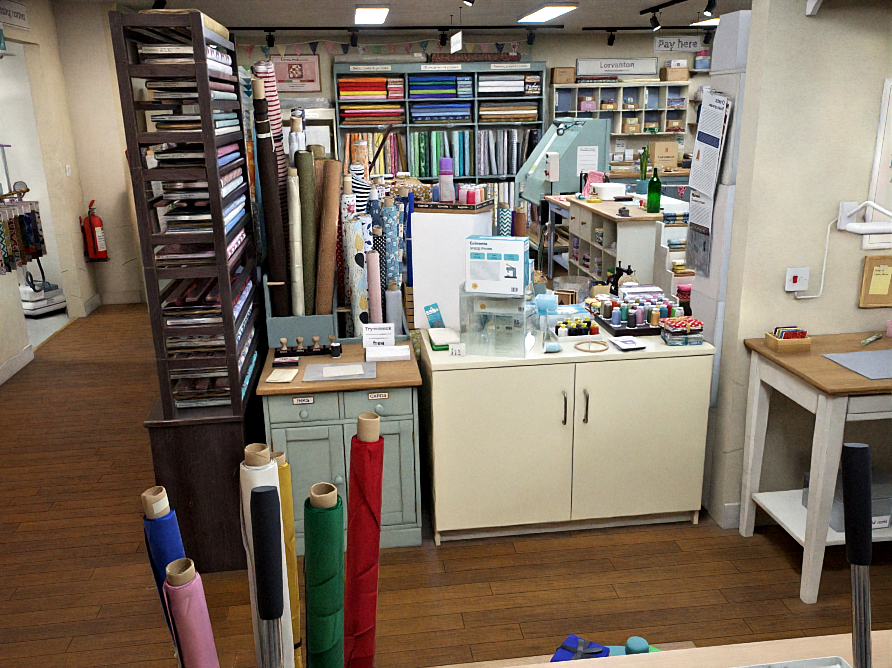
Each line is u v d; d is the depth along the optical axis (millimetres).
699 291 3254
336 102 9630
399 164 10221
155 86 2513
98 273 6955
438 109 9841
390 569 2931
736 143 2948
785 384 2725
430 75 9960
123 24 2378
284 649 1251
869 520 670
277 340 3393
